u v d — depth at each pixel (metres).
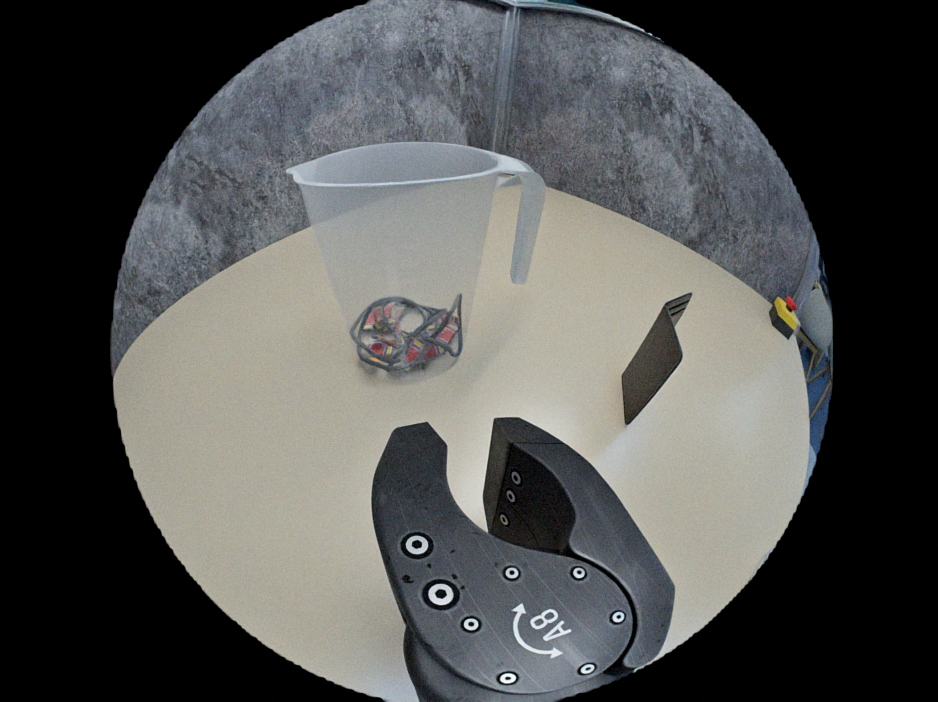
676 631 0.117
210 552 0.141
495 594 0.053
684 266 0.549
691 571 0.164
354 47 0.330
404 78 0.467
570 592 0.053
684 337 0.377
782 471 0.217
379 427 0.255
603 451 0.252
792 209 0.332
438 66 0.498
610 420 0.276
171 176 0.220
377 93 0.452
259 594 0.133
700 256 0.615
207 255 0.375
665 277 0.496
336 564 0.170
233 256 0.423
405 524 0.071
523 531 0.114
